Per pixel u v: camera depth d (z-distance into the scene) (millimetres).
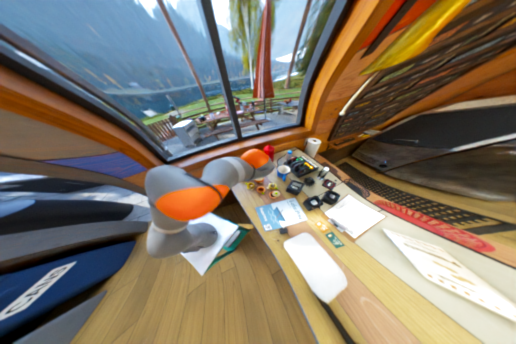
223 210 1784
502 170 1339
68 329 1139
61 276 1119
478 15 762
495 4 773
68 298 1188
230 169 364
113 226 1300
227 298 1057
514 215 1435
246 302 1032
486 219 1400
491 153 1312
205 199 251
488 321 445
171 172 260
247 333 976
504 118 1317
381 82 827
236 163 396
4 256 980
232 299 1050
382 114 1256
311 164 911
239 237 1277
